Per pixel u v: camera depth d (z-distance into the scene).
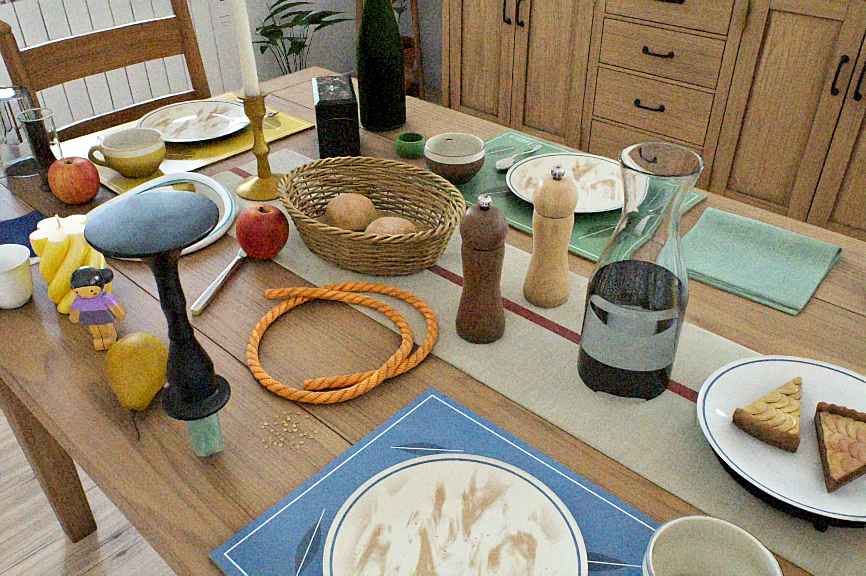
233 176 1.183
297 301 0.880
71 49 1.323
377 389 0.762
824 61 2.027
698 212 1.068
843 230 2.180
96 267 0.864
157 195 0.574
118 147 1.195
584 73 2.560
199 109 1.394
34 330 0.852
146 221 0.540
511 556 0.582
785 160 2.212
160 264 0.549
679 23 2.256
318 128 1.163
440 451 0.683
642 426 0.712
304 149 1.271
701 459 0.677
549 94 2.701
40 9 2.487
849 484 0.618
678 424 0.714
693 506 0.634
